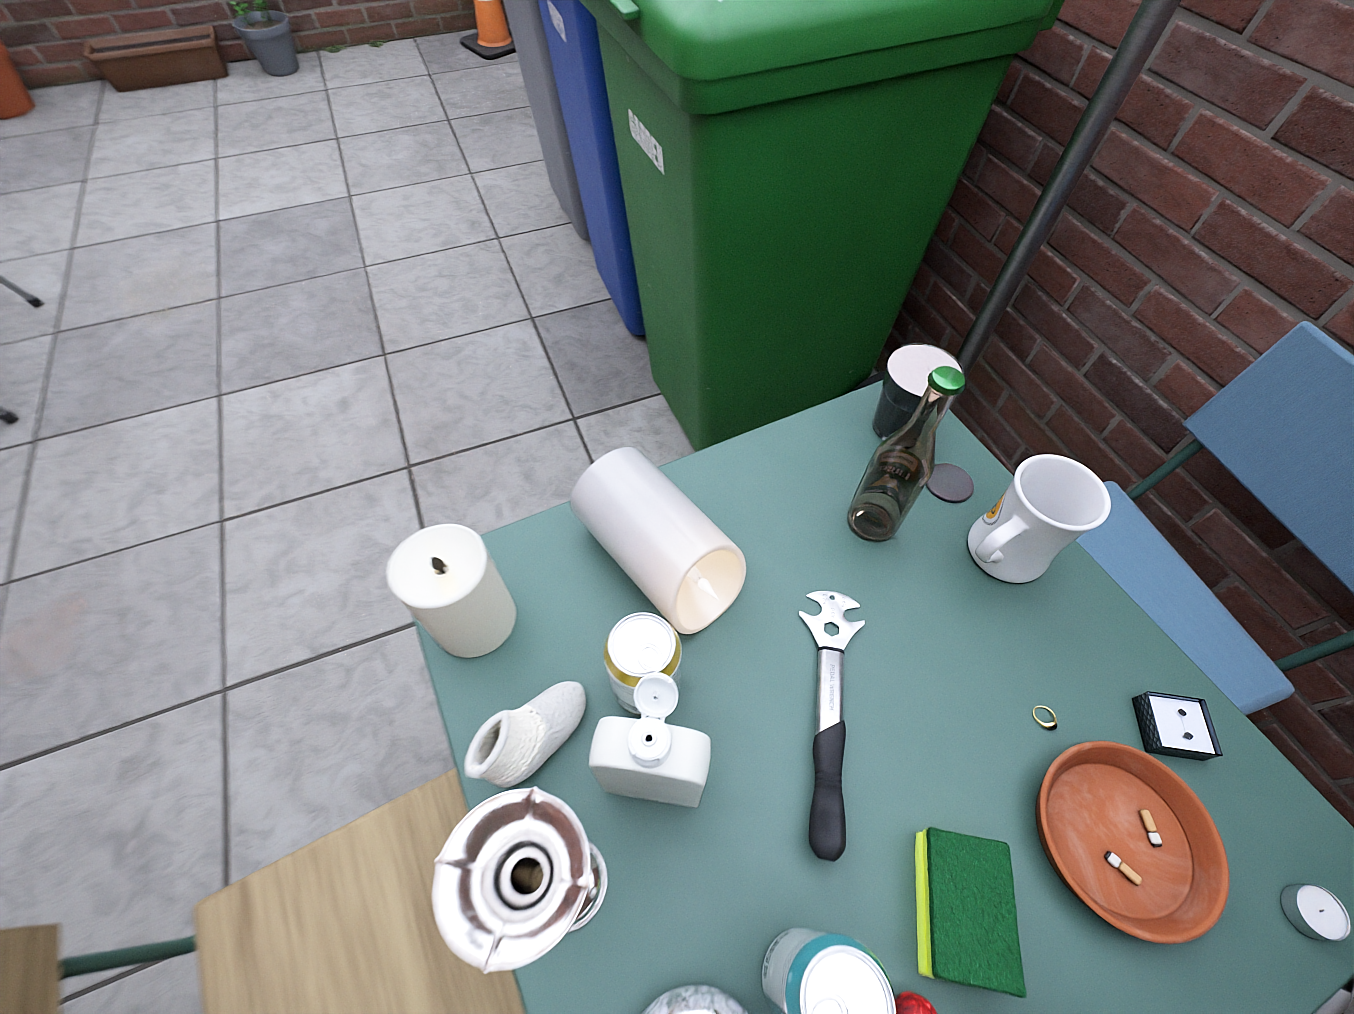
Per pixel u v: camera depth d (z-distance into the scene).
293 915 0.711
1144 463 1.157
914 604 0.648
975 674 0.608
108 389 1.745
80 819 1.157
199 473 1.594
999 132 1.219
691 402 1.460
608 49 1.045
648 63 0.862
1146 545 0.993
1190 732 0.565
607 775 0.461
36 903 1.084
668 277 1.238
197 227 2.170
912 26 0.838
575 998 0.465
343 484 1.587
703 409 1.413
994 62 0.963
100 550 1.467
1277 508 0.855
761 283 1.141
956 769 0.560
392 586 0.509
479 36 2.973
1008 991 0.437
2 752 1.217
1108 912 0.485
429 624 0.536
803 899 0.502
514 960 0.314
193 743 1.235
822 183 1.012
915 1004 0.442
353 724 1.262
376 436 1.674
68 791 1.183
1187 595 0.945
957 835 0.491
